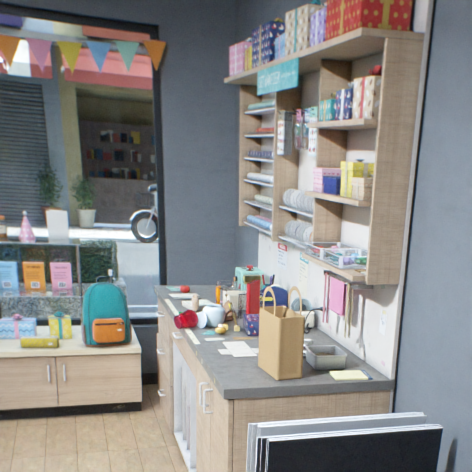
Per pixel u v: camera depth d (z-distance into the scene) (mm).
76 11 4600
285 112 3497
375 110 2482
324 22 2734
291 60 2993
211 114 5001
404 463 2328
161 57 4808
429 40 2430
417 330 2595
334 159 3066
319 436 2199
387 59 2381
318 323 3533
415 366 2625
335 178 2788
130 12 4684
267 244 4351
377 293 2835
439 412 2473
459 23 2254
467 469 2320
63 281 4803
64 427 4559
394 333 2705
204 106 4972
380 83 2460
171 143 4980
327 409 2720
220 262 5332
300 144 3321
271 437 2167
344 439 2223
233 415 2616
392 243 2586
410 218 2605
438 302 2438
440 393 2458
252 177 4245
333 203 3124
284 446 2167
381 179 2499
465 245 2260
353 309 3084
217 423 2817
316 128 3049
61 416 4739
